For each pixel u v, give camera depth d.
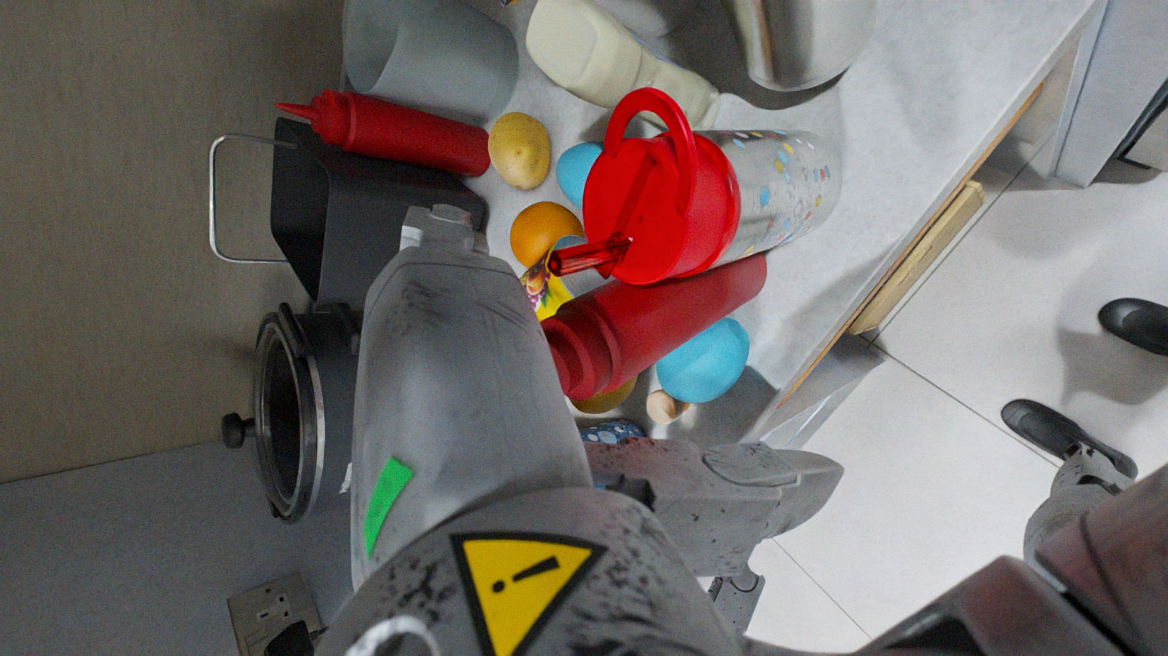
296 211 0.553
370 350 0.095
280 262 0.491
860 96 0.281
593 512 0.064
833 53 0.253
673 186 0.187
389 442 0.077
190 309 0.626
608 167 0.210
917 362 1.030
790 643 1.295
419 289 0.095
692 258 0.204
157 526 0.642
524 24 0.478
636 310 0.241
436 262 0.108
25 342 0.537
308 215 0.564
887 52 0.270
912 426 1.048
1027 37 0.230
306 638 0.582
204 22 0.469
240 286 0.649
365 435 0.084
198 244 0.585
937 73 0.255
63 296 0.533
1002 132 0.449
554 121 0.462
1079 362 0.858
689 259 0.203
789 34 0.237
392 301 0.096
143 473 0.689
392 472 0.073
